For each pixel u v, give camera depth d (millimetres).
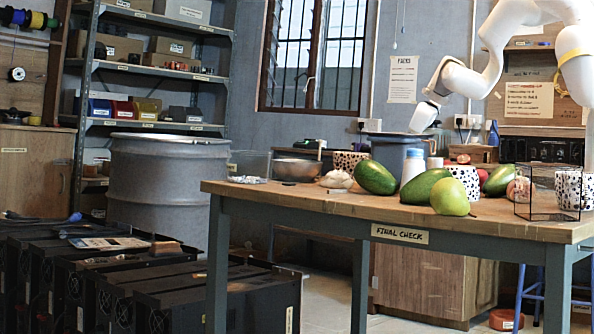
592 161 1446
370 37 4294
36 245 1891
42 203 3309
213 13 5032
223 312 1370
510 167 1496
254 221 4485
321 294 3421
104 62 3765
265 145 4549
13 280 1898
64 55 3738
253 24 4803
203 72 4595
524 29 3798
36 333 1808
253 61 4738
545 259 1057
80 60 3688
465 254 1120
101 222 2410
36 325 1813
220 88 4853
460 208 1101
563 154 2856
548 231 1036
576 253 1108
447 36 4037
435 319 3012
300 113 4481
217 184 1375
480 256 1108
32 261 1832
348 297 3409
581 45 1435
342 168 1661
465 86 1710
